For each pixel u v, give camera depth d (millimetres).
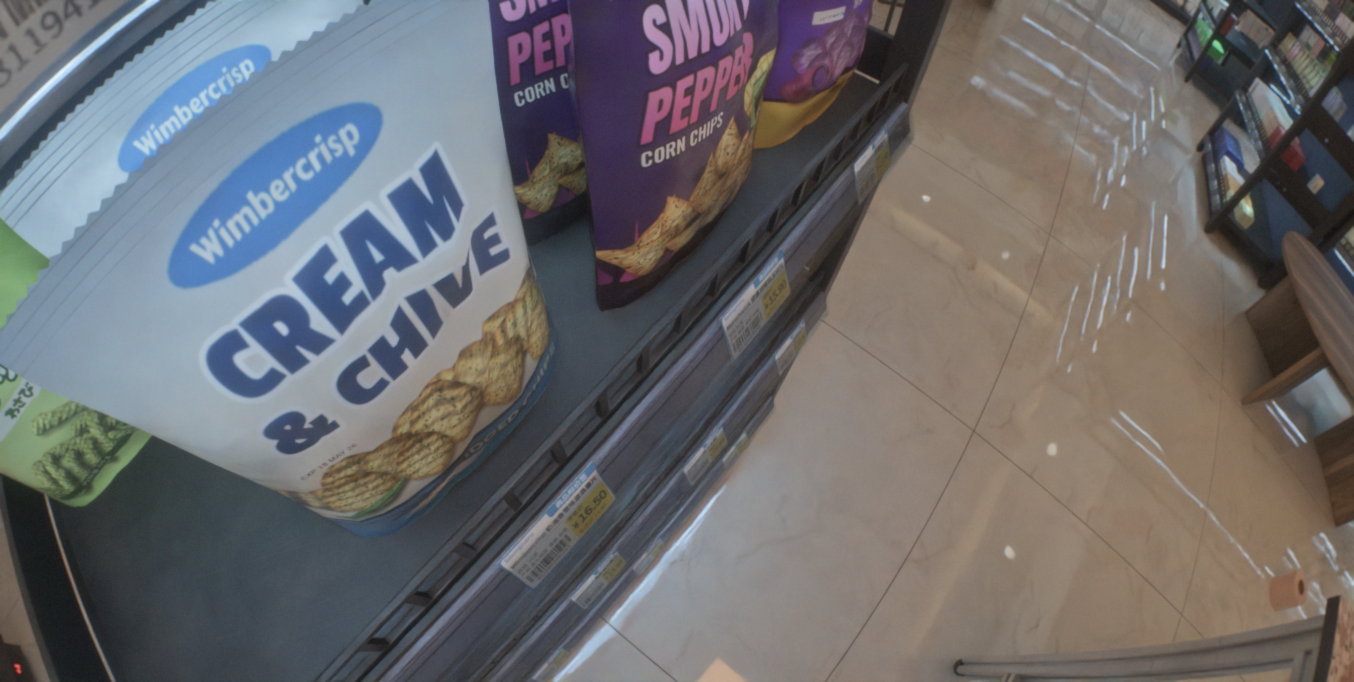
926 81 1597
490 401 227
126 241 91
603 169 219
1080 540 898
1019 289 1189
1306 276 704
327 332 134
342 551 262
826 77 324
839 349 1148
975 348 1124
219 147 98
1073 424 1016
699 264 326
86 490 274
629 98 185
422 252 146
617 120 194
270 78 98
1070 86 1631
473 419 222
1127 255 1223
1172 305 1134
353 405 158
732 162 262
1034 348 1111
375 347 150
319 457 165
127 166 134
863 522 979
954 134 1462
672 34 173
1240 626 703
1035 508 945
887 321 1171
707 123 220
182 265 104
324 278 129
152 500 280
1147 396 1020
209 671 232
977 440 1027
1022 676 637
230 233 109
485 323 197
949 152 1423
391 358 159
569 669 904
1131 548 866
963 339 1137
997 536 932
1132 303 1147
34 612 211
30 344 81
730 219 341
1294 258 734
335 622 245
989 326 1147
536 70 234
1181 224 1278
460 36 130
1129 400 1023
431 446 209
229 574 258
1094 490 941
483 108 148
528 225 323
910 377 1105
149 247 97
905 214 1313
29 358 82
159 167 89
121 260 93
